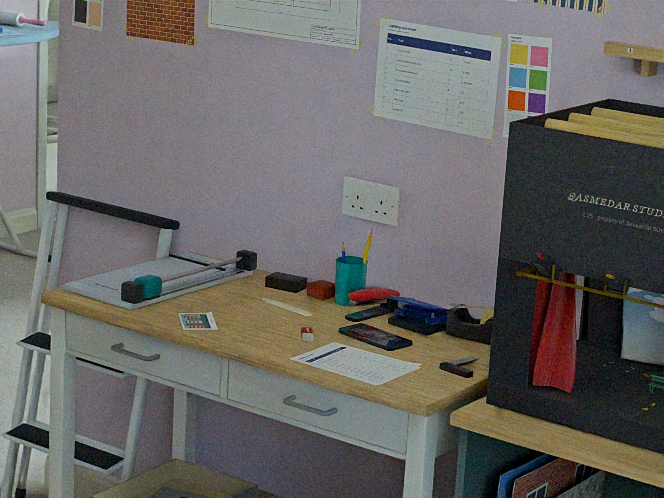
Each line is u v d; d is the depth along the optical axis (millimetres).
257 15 3838
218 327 3504
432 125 3617
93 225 4259
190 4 3947
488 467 3200
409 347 3447
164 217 4114
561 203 2980
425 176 3652
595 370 3231
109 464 4110
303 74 3794
